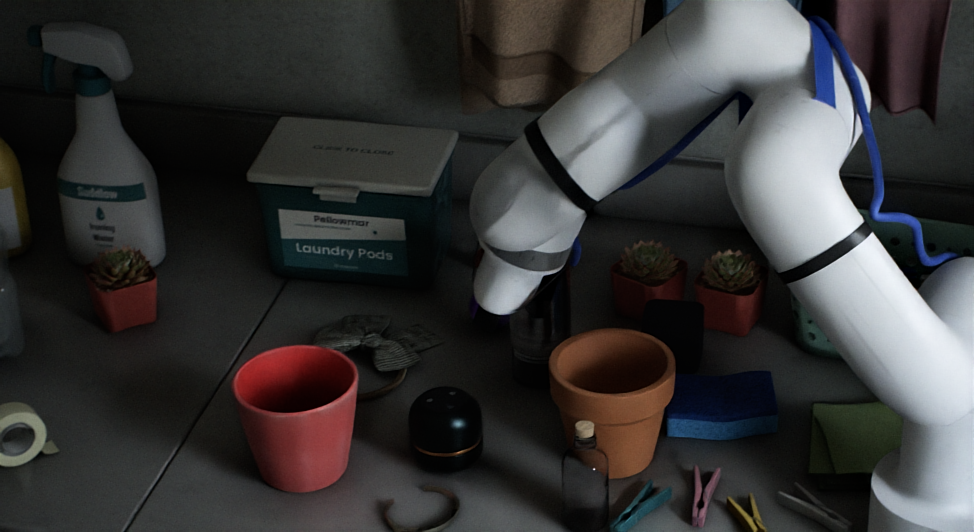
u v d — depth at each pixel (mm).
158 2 2490
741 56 1795
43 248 2453
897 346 1766
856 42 2228
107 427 2196
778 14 1796
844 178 2412
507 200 1886
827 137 1754
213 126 2542
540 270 1978
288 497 2107
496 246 1920
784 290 2374
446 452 2106
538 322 2194
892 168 2400
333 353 2119
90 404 2226
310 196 2331
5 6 2536
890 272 1750
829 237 1738
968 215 2392
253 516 2085
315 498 2105
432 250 2359
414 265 2359
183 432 2188
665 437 2174
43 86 2583
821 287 1759
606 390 2159
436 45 2442
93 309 2358
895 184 2401
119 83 2558
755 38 1788
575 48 2283
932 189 2392
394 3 2425
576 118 1834
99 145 2343
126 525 2078
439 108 2483
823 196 1731
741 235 2460
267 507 2095
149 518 2084
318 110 2519
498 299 1996
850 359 1793
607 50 2281
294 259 2378
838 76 1804
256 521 2079
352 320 2325
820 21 1825
